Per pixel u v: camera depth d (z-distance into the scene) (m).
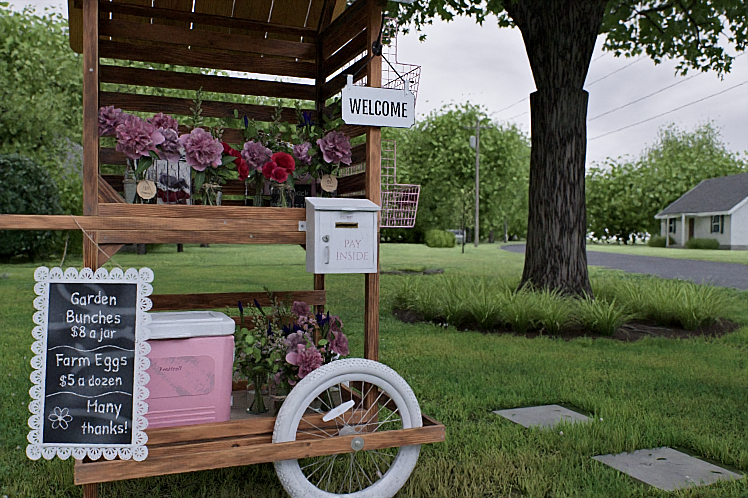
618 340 5.688
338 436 2.055
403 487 2.324
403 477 2.173
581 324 6.170
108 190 1.890
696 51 10.129
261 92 2.653
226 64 2.598
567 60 7.166
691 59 11.356
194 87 2.555
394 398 2.169
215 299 2.566
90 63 1.857
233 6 2.587
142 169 1.960
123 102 2.461
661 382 4.095
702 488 2.397
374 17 2.172
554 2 7.143
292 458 1.989
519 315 5.935
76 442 1.829
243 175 2.076
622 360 4.702
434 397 3.712
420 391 3.774
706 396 3.690
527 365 4.658
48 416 1.835
